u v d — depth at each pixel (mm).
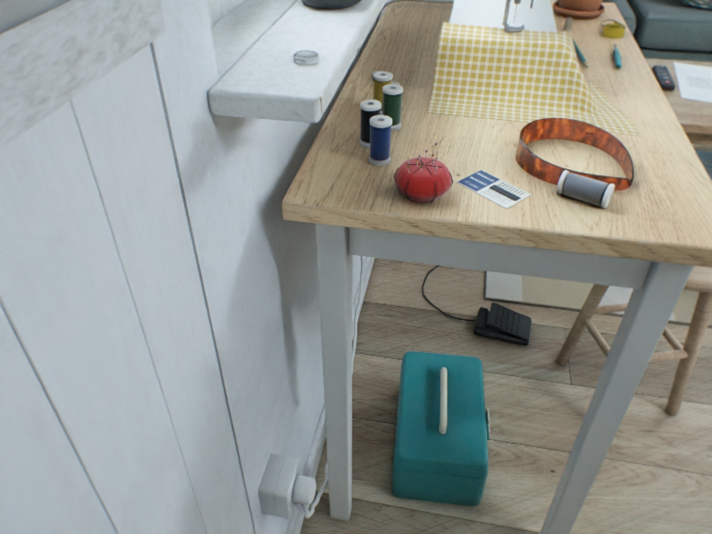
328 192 678
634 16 2327
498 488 1191
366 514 1148
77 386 374
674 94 1697
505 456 1248
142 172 421
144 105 413
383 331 1540
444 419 1119
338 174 710
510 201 660
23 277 314
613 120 824
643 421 1316
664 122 820
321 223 670
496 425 1310
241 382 699
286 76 530
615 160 735
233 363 663
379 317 1582
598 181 646
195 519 606
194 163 502
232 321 643
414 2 1299
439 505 1163
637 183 692
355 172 714
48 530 363
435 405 1180
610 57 1023
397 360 1461
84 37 318
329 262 742
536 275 706
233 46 594
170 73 443
